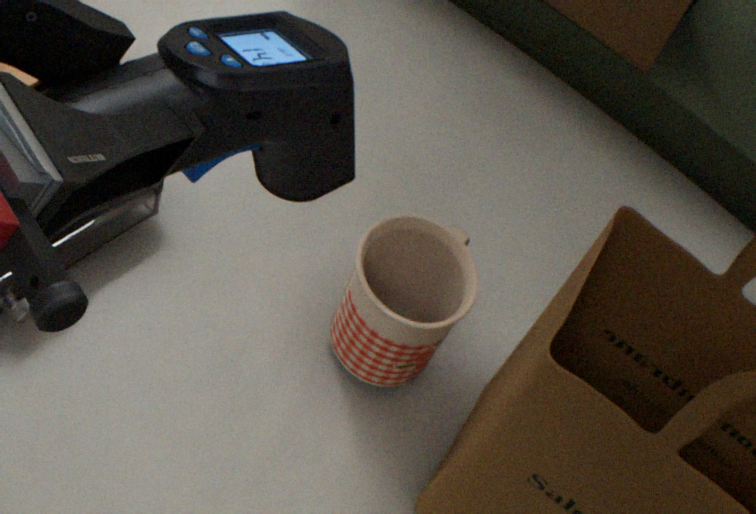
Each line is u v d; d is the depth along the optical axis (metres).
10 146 0.266
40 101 0.284
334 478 0.680
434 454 0.688
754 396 0.396
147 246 0.742
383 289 0.712
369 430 0.693
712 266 0.754
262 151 0.379
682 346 0.554
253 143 0.362
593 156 0.790
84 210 0.308
